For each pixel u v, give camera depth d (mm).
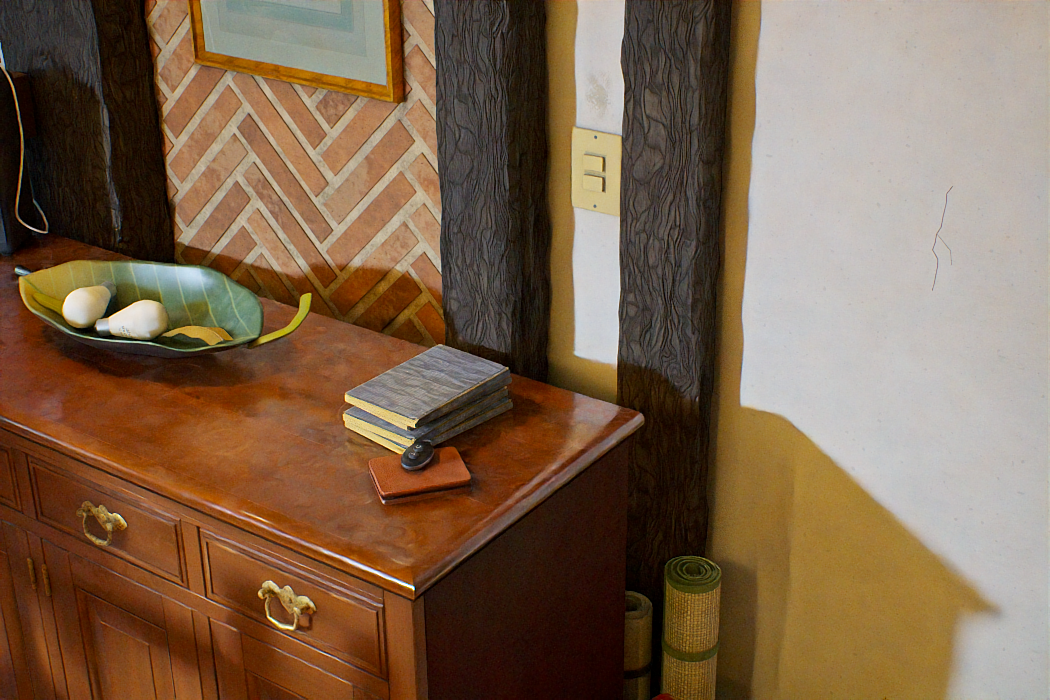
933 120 1882
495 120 2138
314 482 1877
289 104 2512
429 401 1954
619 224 2223
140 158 2709
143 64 2663
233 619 1942
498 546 1848
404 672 1773
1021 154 1832
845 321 2059
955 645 2146
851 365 2079
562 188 2260
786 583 2284
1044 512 1988
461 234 2249
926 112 1883
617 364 2232
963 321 1957
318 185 2540
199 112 2652
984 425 1993
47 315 2237
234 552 1883
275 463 1922
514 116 2142
